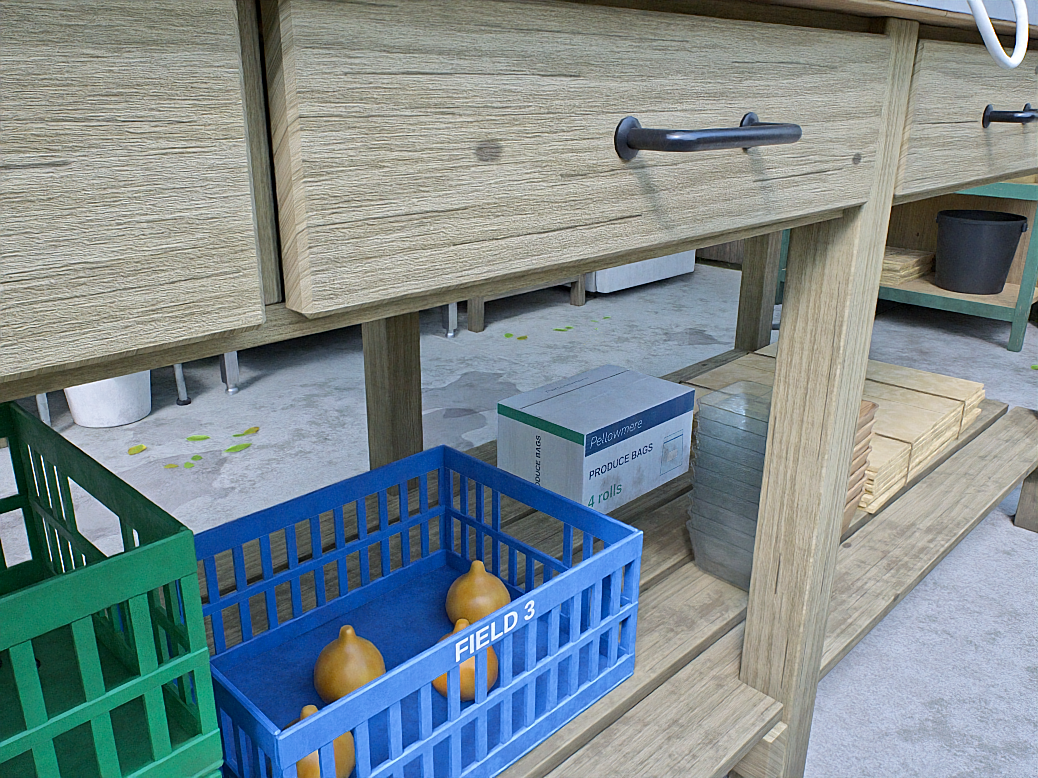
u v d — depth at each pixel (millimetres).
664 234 492
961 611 1389
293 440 2022
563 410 1224
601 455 1182
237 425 2107
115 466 1878
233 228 305
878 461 1236
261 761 608
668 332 2926
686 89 473
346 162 331
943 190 842
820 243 715
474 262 392
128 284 283
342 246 339
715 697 863
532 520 1207
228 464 1894
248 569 1080
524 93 388
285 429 2085
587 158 429
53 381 293
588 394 1287
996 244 2801
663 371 2531
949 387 1541
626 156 446
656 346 2769
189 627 503
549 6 386
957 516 1230
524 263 415
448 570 1071
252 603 1010
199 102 285
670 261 3526
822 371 741
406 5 333
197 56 281
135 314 287
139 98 271
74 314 273
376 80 331
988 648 1299
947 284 2925
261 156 327
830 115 598
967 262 2851
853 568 1096
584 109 419
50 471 646
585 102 418
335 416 2169
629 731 817
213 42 284
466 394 2330
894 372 1618
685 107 477
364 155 336
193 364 2552
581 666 898
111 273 278
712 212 522
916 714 1161
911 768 1069
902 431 1343
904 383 1559
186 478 1825
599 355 2673
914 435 1328
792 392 766
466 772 728
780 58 534
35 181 256
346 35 318
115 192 273
